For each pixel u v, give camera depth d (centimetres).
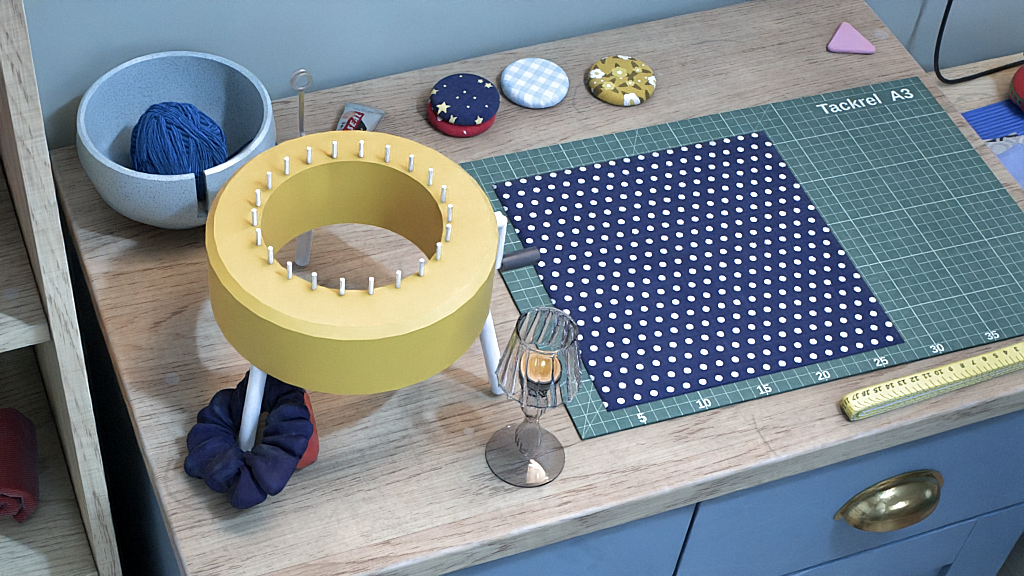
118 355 119.7
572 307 121.4
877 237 125.7
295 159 110.1
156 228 127.5
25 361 143.3
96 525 122.9
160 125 122.4
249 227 106.2
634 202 128.1
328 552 108.9
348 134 111.6
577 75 138.1
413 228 112.4
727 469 112.6
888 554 135.3
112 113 128.5
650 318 120.6
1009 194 129.1
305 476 112.7
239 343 106.6
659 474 112.4
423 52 140.4
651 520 117.3
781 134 133.0
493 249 105.3
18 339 105.9
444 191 106.5
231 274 103.7
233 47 133.5
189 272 124.6
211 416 112.4
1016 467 130.0
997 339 119.2
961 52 162.2
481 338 111.9
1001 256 124.4
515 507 110.9
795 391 116.8
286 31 133.9
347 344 101.4
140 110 130.1
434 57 141.3
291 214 112.0
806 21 142.6
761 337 119.4
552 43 140.8
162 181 118.6
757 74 138.1
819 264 123.9
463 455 113.6
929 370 116.0
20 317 105.8
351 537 109.6
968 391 116.6
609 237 125.8
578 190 129.0
